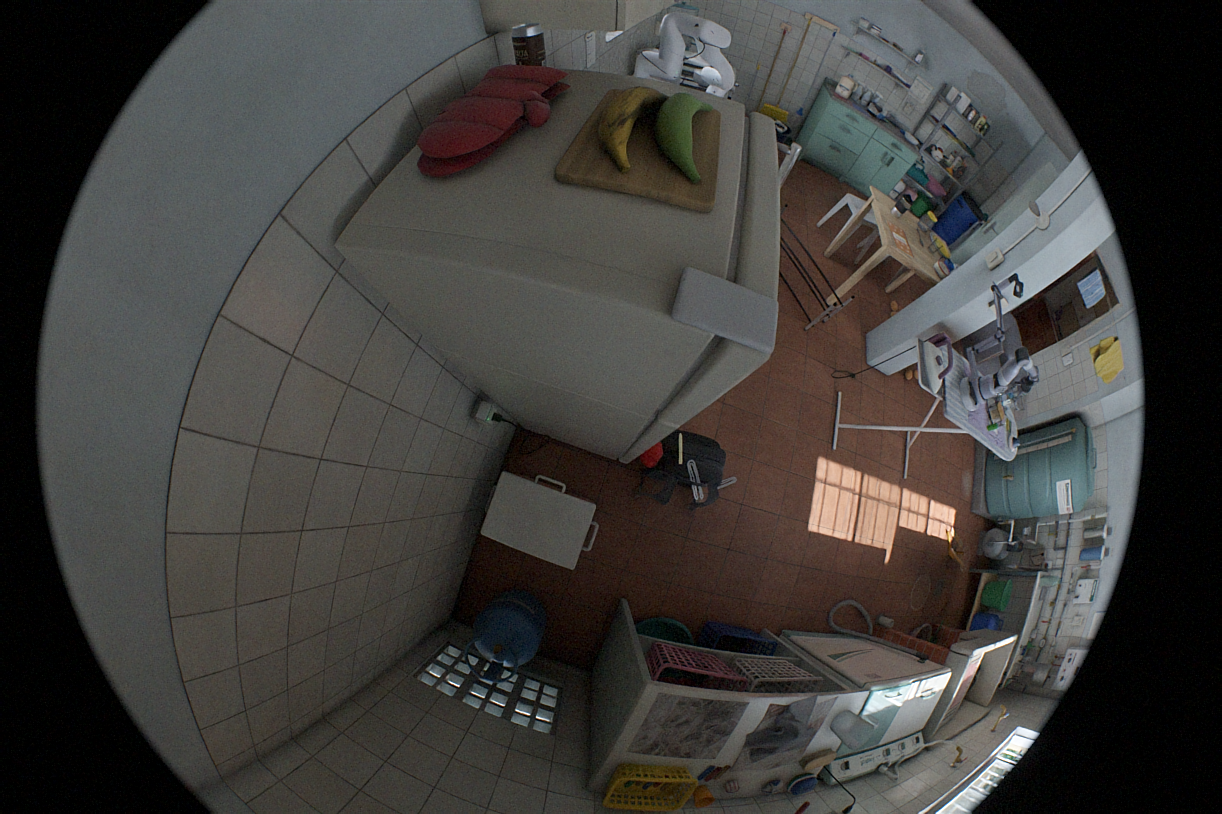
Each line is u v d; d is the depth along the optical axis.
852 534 1.519
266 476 0.350
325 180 0.296
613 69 1.022
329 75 0.190
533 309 0.357
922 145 1.342
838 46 1.128
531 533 1.266
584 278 0.298
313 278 0.357
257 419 0.320
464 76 0.412
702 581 1.500
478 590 1.499
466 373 0.832
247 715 0.193
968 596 1.265
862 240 2.075
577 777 0.610
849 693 0.596
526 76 0.350
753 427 1.692
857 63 1.175
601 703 0.953
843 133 1.761
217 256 0.189
